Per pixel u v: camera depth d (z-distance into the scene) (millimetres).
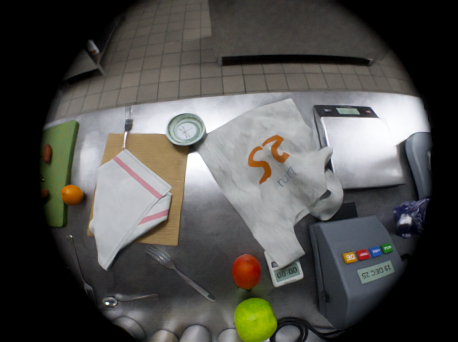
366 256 256
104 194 363
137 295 323
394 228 366
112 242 335
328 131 390
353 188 353
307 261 348
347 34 1310
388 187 378
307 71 1650
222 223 370
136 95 1549
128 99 1537
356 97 473
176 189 387
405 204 355
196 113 449
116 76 1627
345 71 1670
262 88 1575
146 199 366
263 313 263
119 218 352
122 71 1646
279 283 319
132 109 453
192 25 1858
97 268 335
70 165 399
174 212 372
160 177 395
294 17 1186
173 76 1614
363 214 376
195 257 349
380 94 481
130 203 365
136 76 1621
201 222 370
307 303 323
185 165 404
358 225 302
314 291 330
